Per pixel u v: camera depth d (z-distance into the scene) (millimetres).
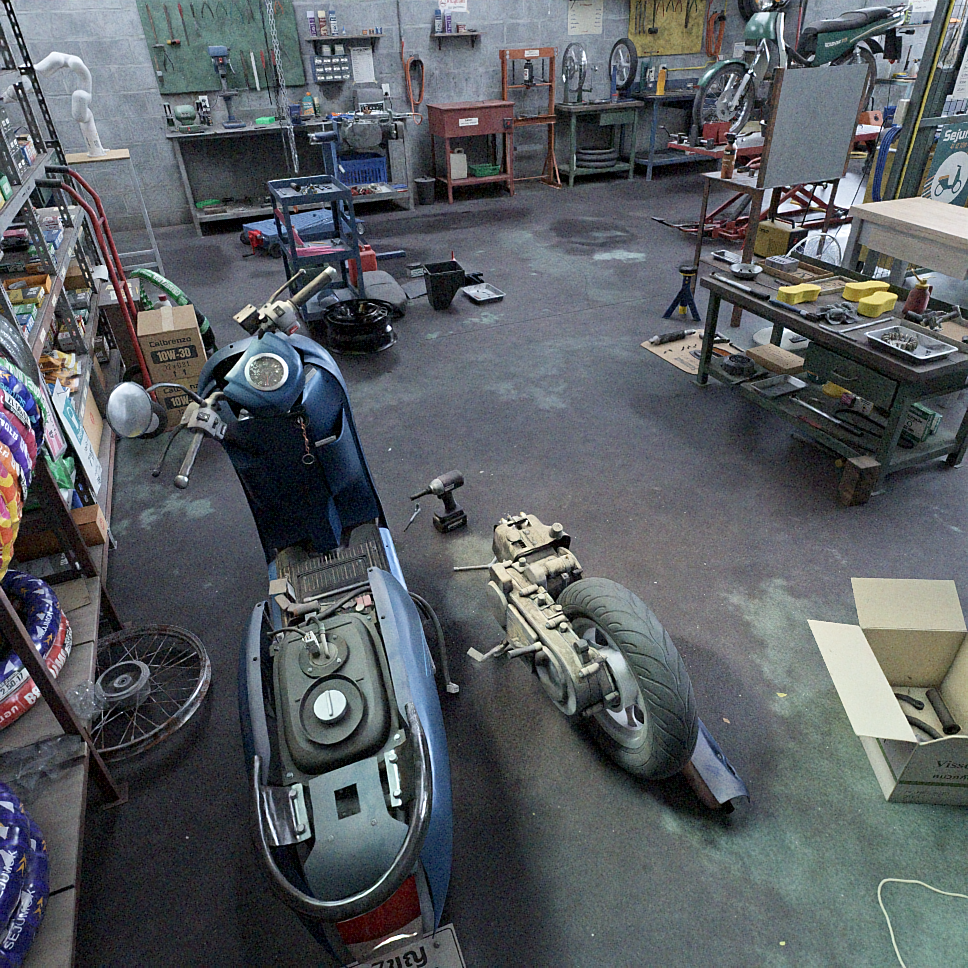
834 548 2440
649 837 1607
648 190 7449
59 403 2221
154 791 1746
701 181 7750
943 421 3152
